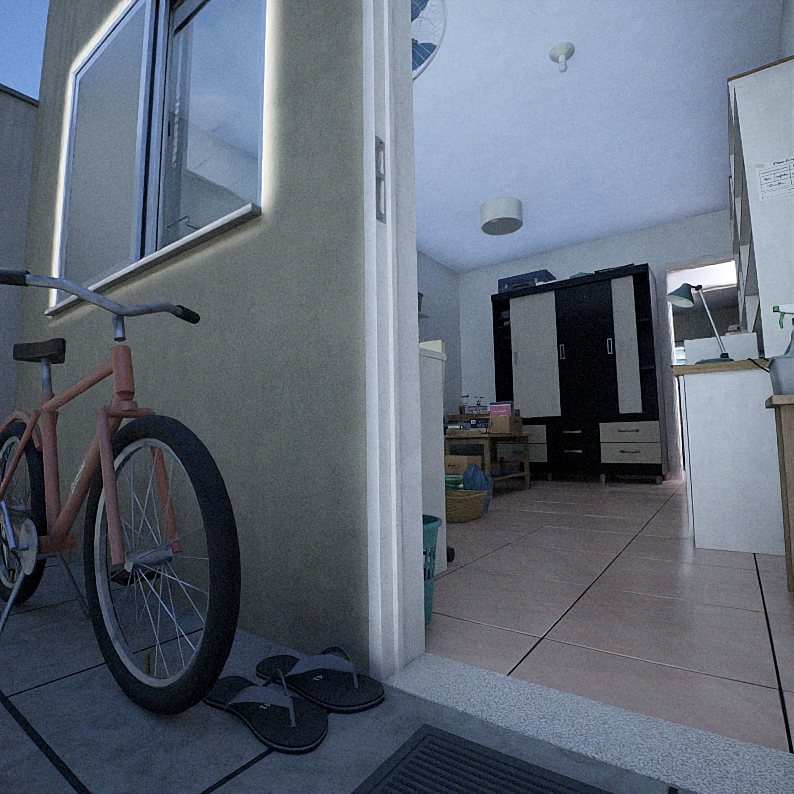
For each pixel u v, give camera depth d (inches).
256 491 43.65
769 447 66.61
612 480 179.69
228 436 46.83
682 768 23.72
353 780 23.88
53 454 44.09
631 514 102.74
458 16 90.56
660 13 89.51
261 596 42.33
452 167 143.64
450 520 98.45
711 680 32.61
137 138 65.88
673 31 93.70
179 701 27.15
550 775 23.63
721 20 90.72
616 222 182.23
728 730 26.87
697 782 22.65
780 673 33.00
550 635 41.29
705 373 72.02
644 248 187.33
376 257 36.78
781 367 46.64
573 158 139.29
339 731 28.14
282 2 46.55
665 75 105.90
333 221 39.85
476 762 24.82
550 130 126.16
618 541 77.14
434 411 63.02
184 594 49.92
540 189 157.17
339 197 39.62
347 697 30.90
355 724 28.85
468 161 140.54
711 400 71.32
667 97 113.13
